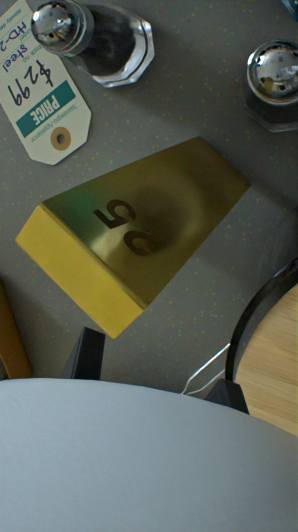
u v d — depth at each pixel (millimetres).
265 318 137
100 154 265
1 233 317
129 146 256
